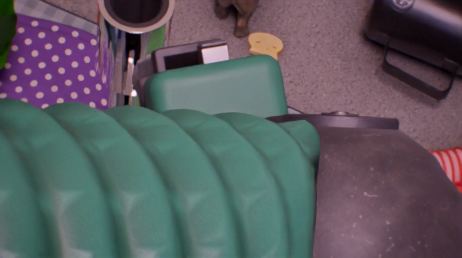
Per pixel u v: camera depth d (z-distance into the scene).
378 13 1.054
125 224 0.248
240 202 0.272
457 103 1.083
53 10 1.090
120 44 0.670
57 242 0.236
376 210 0.301
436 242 0.305
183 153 0.267
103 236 0.239
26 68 1.058
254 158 0.278
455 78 1.096
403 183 0.306
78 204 0.240
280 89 0.451
